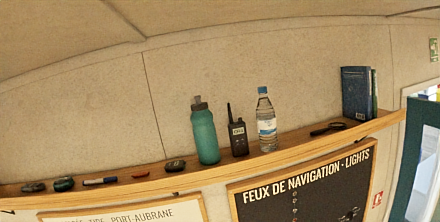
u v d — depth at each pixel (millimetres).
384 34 812
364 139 892
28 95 632
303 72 776
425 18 843
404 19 815
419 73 899
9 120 631
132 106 704
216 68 725
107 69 669
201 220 801
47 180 682
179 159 738
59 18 285
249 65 740
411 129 883
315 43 763
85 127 690
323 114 824
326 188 847
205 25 670
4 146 642
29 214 707
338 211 895
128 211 748
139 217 759
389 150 945
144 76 693
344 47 787
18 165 665
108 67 668
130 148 729
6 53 337
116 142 717
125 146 725
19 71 560
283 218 839
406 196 921
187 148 760
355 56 803
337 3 538
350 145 868
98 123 695
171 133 742
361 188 895
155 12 415
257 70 748
